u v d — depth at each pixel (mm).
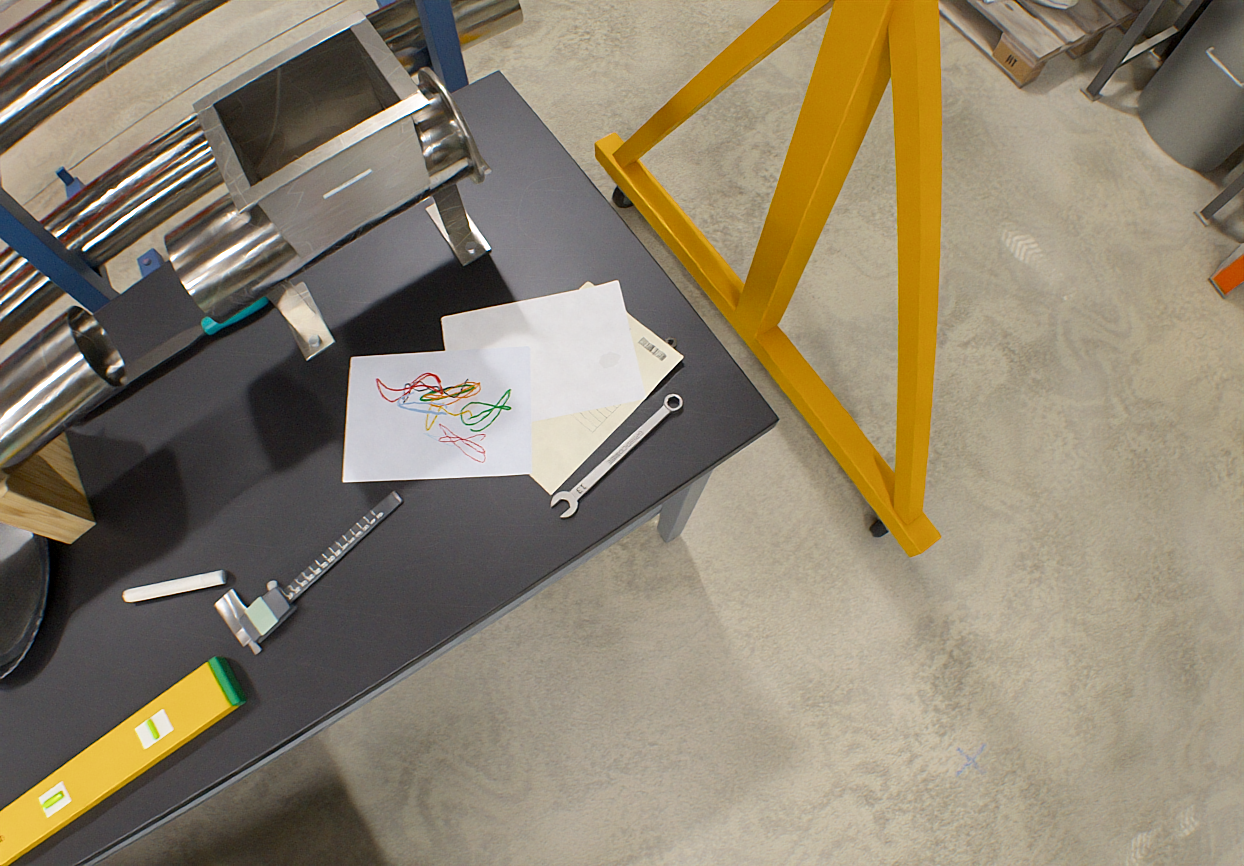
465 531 742
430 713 1420
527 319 817
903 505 1326
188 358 799
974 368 1681
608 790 1379
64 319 574
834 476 1592
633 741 1411
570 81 1939
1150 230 1835
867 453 1406
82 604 701
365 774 1374
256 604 696
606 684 1447
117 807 630
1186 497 1583
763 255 1239
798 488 1582
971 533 1554
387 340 808
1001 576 1523
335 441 770
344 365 798
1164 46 2030
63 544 722
